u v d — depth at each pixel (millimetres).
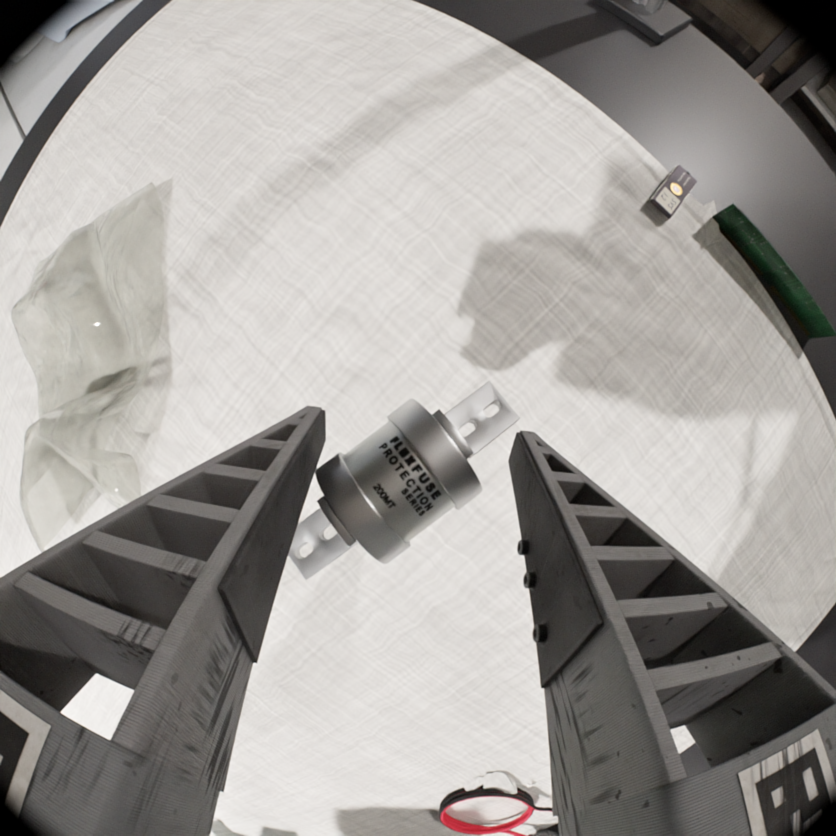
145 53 171
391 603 206
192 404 202
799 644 189
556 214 173
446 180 175
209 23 165
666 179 163
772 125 144
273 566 64
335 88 171
